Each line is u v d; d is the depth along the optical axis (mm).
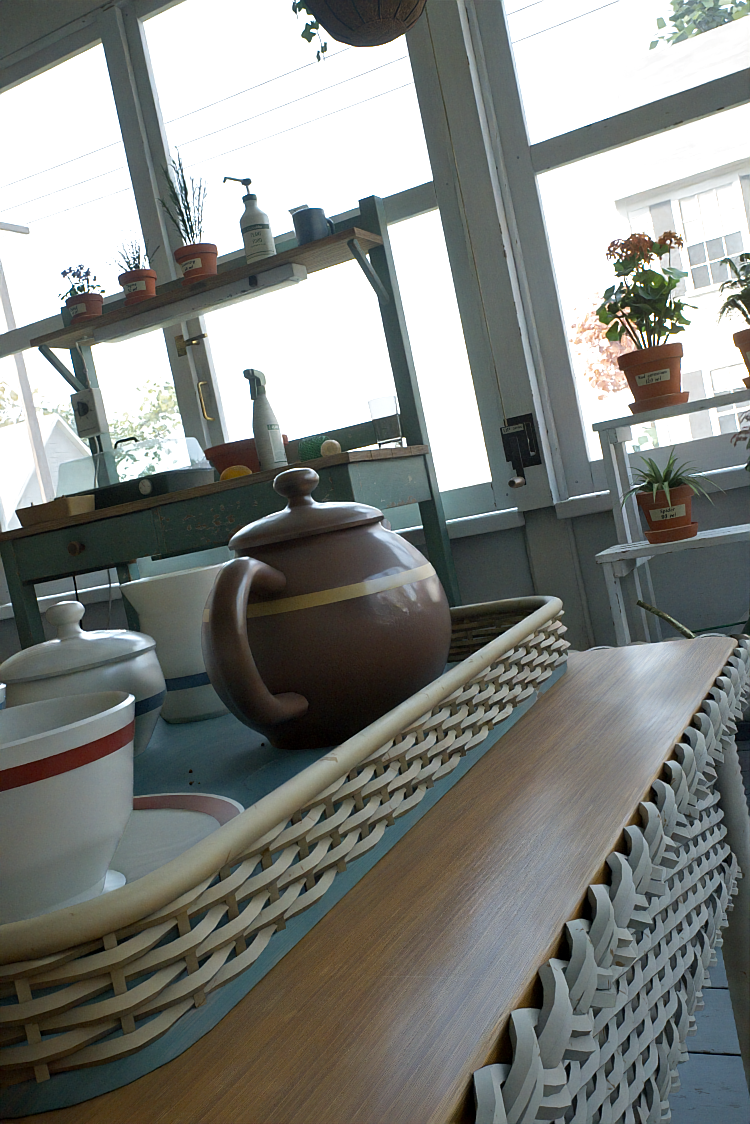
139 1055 236
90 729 306
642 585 2284
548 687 567
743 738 2323
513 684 511
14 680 544
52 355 2792
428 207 2516
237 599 435
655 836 334
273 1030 246
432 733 408
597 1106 339
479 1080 207
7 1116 229
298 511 511
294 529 495
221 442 2870
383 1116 202
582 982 253
